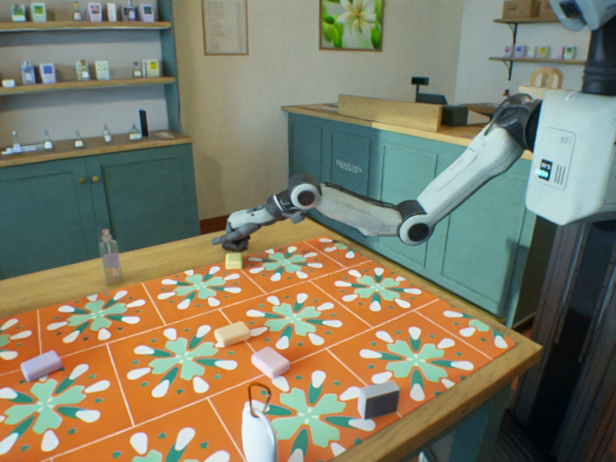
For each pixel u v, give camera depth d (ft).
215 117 9.556
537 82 11.320
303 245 3.563
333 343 2.324
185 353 2.234
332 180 9.313
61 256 7.313
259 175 10.678
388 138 7.565
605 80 2.266
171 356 2.209
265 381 2.041
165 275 3.075
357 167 8.484
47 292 2.822
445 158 6.573
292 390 1.984
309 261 3.280
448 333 2.399
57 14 7.170
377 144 7.845
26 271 7.051
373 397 1.769
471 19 12.611
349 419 1.815
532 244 5.662
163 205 8.086
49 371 2.039
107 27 7.047
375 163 8.002
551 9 9.956
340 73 11.038
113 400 1.900
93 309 2.621
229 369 2.121
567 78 10.593
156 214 8.065
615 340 2.776
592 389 2.987
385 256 8.303
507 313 6.144
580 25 2.309
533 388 3.640
